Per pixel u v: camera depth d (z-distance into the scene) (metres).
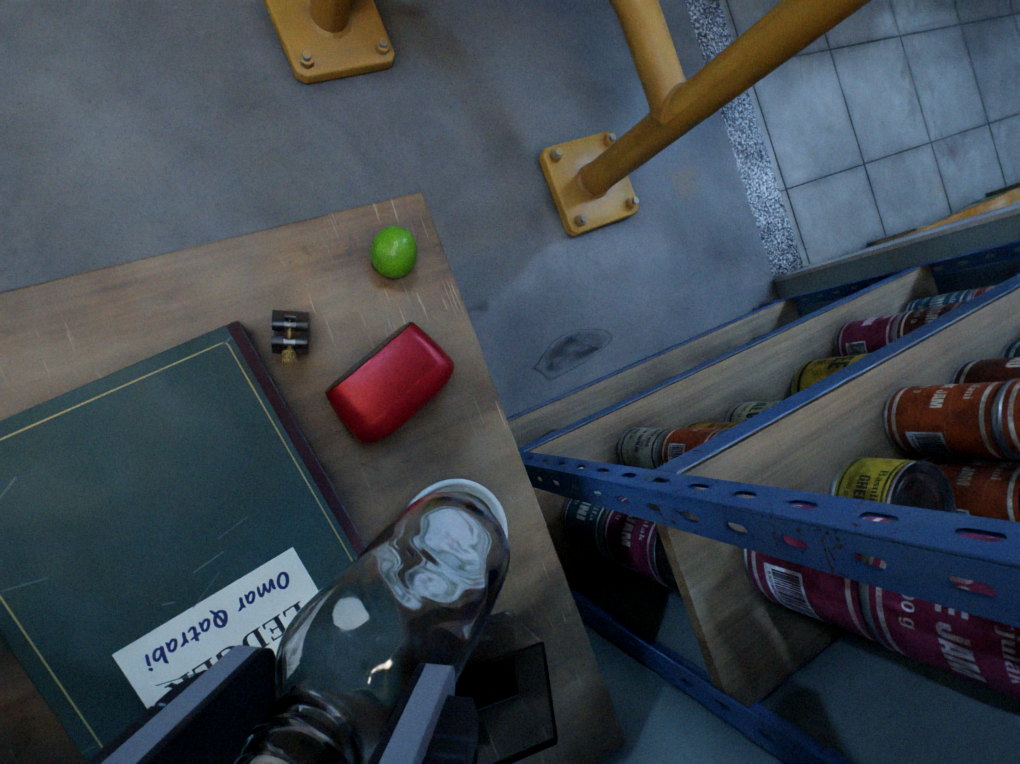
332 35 1.172
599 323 1.425
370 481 0.450
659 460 0.791
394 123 1.250
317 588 0.408
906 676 0.490
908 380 0.621
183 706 0.092
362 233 0.459
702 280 1.563
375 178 1.227
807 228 1.735
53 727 0.364
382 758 0.082
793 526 0.343
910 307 1.176
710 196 1.592
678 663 0.556
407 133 1.261
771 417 0.551
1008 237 1.134
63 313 0.379
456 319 0.486
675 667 0.559
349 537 0.418
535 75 1.396
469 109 1.322
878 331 1.012
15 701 0.357
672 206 1.537
